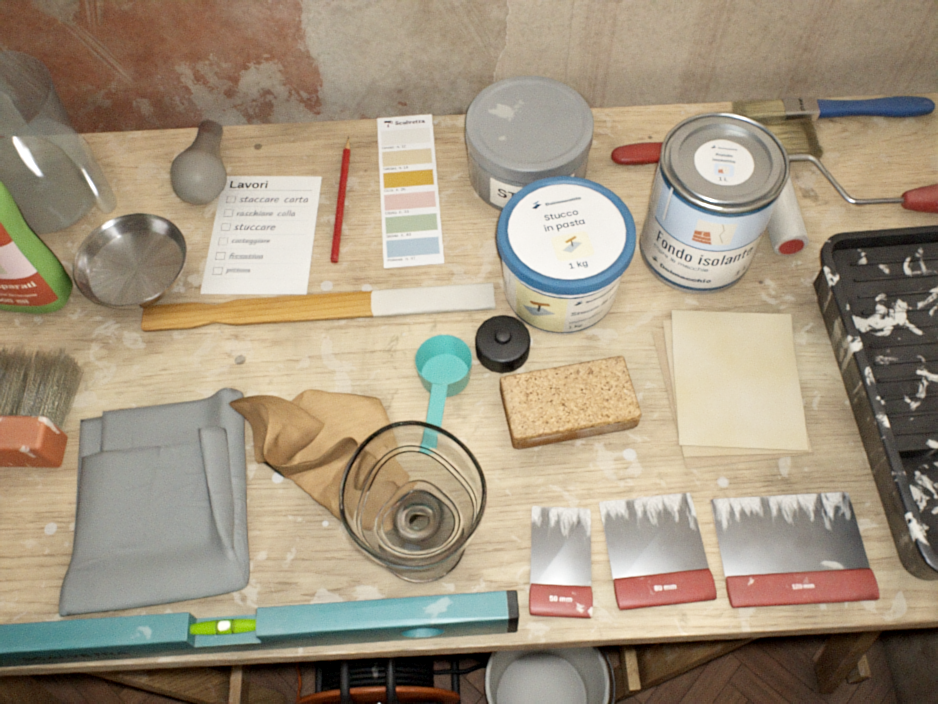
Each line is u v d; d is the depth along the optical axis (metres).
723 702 1.448
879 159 0.960
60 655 0.696
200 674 1.218
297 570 0.757
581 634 0.727
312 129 0.996
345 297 0.881
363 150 0.979
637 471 0.794
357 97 1.033
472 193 0.948
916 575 0.735
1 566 0.763
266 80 1.004
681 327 0.861
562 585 0.739
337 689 1.225
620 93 1.047
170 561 0.744
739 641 1.032
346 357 0.855
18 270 0.820
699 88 1.045
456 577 0.751
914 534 0.691
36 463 0.793
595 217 0.812
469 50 0.980
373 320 0.874
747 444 0.802
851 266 0.829
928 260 0.831
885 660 1.474
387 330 0.869
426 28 0.952
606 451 0.804
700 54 1.000
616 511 0.775
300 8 0.922
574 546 0.760
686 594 0.731
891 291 0.821
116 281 0.888
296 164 0.972
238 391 0.820
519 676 1.470
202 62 0.977
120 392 0.842
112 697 1.469
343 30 0.949
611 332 0.863
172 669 1.154
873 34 0.986
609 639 0.726
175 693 1.158
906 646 1.403
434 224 0.928
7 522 0.782
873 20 0.969
